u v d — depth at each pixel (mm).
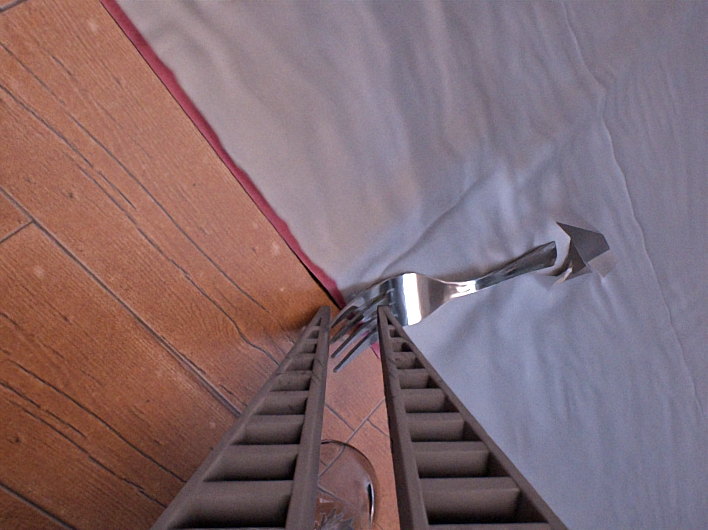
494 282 207
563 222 240
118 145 133
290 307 168
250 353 162
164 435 149
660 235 313
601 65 253
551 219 240
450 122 199
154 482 148
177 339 148
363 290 183
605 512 310
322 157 168
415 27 185
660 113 296
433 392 110
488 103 210
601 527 310
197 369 152
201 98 143
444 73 195
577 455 284
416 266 198
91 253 132
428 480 81
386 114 182
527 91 225
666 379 340
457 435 100
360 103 175
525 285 236
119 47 131
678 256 330
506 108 216
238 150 151
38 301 127
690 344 356
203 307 151
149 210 139
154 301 143
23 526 130
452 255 209
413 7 183
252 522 81
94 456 138
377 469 199
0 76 117
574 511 289
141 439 145
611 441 305
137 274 139
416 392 110
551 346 257
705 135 334
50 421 131
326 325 152
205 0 141
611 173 272
